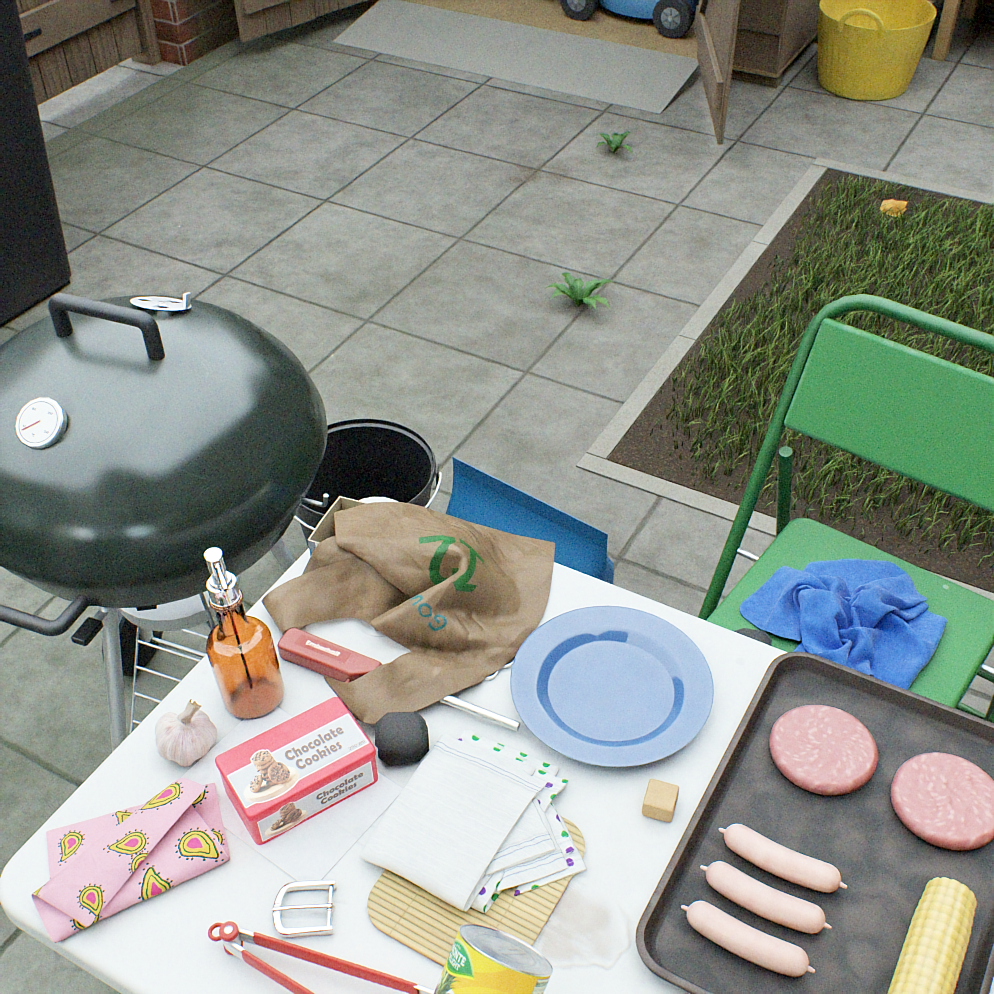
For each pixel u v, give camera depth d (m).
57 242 2.996
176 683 2.113
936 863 1.033
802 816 1.070
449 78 4.020
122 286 3.087
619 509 2.429
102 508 1.317
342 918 1.007
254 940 0.978
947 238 3.186
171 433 1.343
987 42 4.170
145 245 3.239
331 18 4.439
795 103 3.831
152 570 1.347
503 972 0.849
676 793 1.070
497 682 1.192
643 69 3.962
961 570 2.279
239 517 1.374
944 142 3.611
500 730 1.149
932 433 1.544
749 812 1.074
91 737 2.030
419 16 4.327
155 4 4.031
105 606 1.445
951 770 1.084
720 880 1.002
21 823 1.907
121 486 1.319
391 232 3.268
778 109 3.800
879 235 3.204
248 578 2.302
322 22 4.411
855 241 3.164
